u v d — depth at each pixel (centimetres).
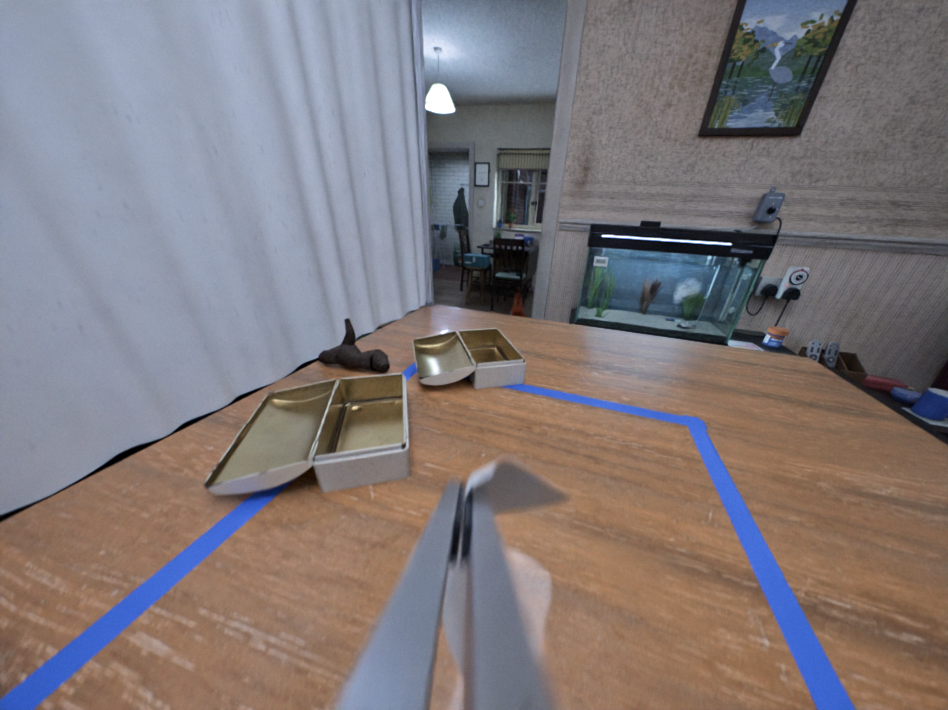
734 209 128.2
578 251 152.7
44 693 22.5
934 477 47.4
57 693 22.5
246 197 53.2
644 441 51.7
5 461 33.7
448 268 677.8
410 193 97.4
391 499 38.9
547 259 156.8
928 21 95.0
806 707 23.8
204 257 48.1
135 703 22.2
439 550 5.9
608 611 29.0
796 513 40.1
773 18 103.0
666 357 84.8
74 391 38.5
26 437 34.8
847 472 47.4
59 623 26.1
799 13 101.0
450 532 6.7
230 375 55.8
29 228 32.5
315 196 65.5
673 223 136.4
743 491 43.0
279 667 24.3
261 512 36.4
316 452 39.2
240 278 53.1
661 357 84.6
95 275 38.2
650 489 42.5
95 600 27.7
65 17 32.7
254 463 40.5
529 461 46.2
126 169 38.8
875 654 27.0
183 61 42.1
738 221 129.5
